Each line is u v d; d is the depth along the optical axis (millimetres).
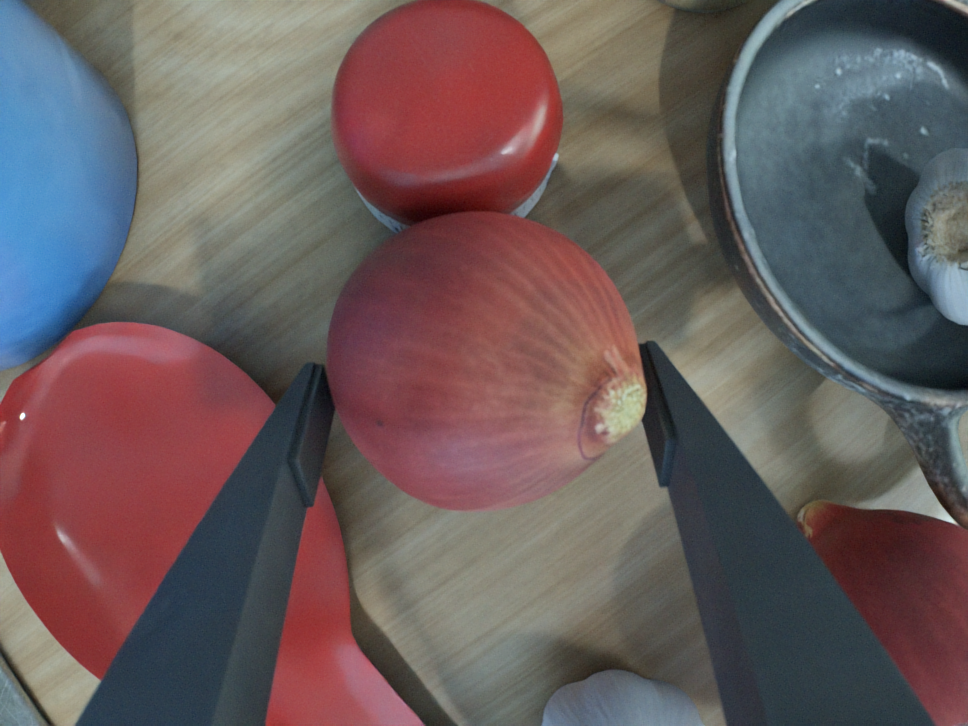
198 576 111
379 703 189
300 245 206
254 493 127
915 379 174
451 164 159
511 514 200
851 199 192
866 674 87
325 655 189
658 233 205
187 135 208
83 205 177
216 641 100
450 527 200
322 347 204
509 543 200
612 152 206
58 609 179
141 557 192
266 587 117
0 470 180
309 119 208
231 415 196
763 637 94
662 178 206
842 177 192
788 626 95
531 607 199
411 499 201
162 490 196
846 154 192
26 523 182
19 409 185
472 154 159
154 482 195
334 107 165
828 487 200
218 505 125
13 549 178
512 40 161
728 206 161
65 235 173
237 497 126
